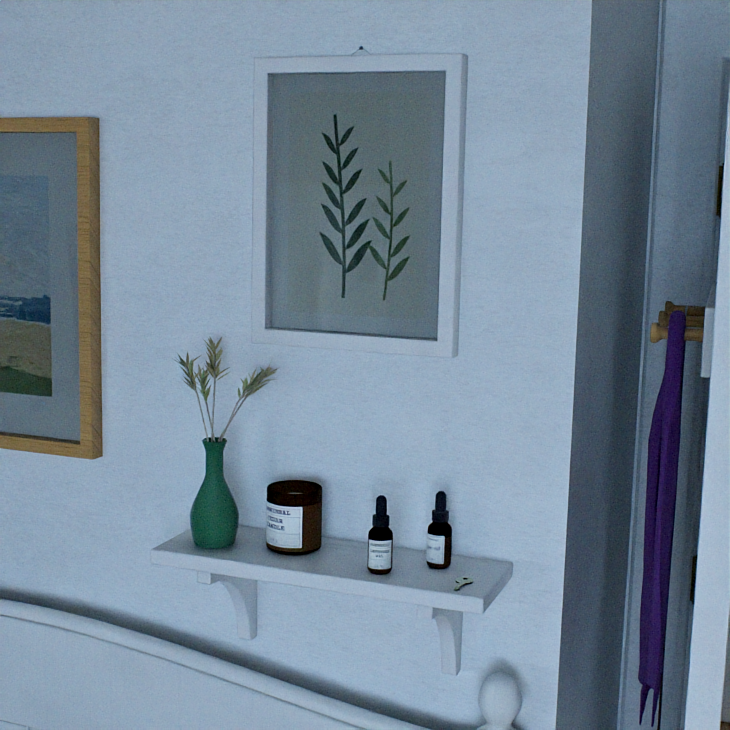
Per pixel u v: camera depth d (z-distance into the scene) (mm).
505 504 1578
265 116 1597
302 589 1708
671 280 2118
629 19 1753
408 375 1604
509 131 1508
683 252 2112
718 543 1288
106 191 1737
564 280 1509
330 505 1673
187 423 1740
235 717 1686
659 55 2094
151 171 1705
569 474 1542
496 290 1543
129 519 1800
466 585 1485
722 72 2047
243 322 1684
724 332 1255
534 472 1557
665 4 2057
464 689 1636
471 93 1519
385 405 1622
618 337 1881
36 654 1802
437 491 1611
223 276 1685
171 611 1795
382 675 1680
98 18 1703
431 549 1544
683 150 2084
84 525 1832
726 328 1254
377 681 1684
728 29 2033
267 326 1649
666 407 1517
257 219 1622
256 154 1609
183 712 1718
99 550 1828
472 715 1637
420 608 1479
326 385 1650
